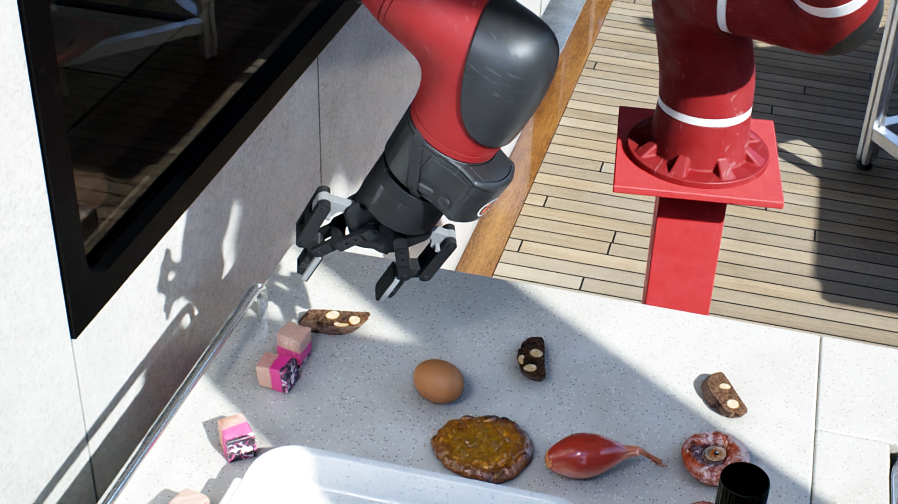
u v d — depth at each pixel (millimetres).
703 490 1235
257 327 1389
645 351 1405
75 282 1253
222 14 2085
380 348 1375
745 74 1820
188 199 1479
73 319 1262
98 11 4027
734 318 2945
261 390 1306
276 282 1459
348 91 2006
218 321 1641
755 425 1318
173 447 1229
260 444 1241
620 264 3090
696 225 1946
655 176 1865
